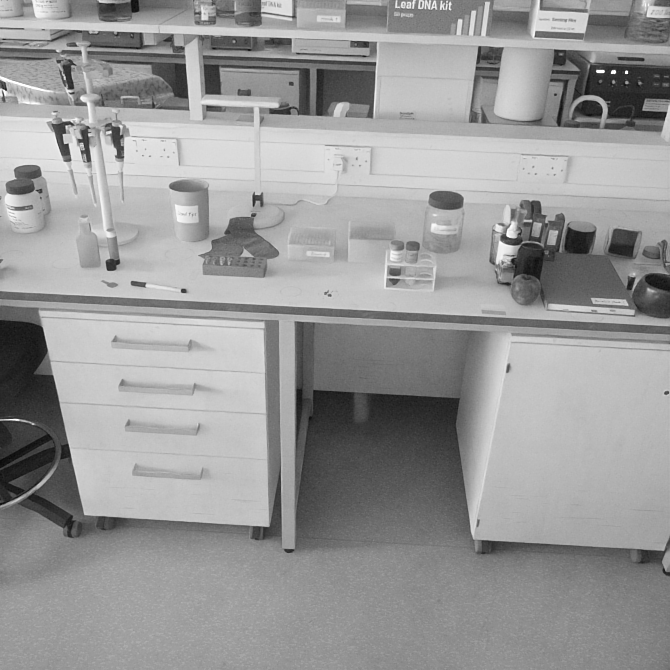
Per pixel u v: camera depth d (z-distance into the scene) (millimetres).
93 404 1950
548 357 1787
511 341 1766
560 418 1886
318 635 1948
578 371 1804
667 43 1785
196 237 1978
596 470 1974
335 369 2666
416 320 1691
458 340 2569
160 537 2229
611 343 1753
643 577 2150
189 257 1900
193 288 1751
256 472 2047
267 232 2057
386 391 2707
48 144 2286
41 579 2078
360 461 2560
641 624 2007
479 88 4459
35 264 1838
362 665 1875
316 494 2412
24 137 2278
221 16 1946
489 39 1761
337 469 2521
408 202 2296
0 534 2219
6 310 2607
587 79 4409
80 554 2162
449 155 2234
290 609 2017
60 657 1867
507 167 2244
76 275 1792
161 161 2285
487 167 2248
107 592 2047
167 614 1991
